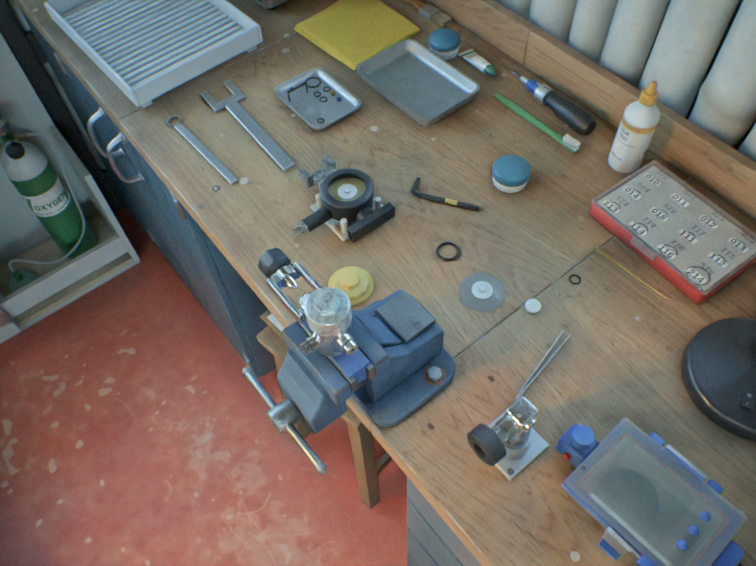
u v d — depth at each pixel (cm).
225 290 136.7
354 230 88.4
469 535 68.9
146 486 163.1
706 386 74.6
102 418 174.0
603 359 79.7
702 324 81.7
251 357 161.3
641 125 88.5
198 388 177.7
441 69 110.2
